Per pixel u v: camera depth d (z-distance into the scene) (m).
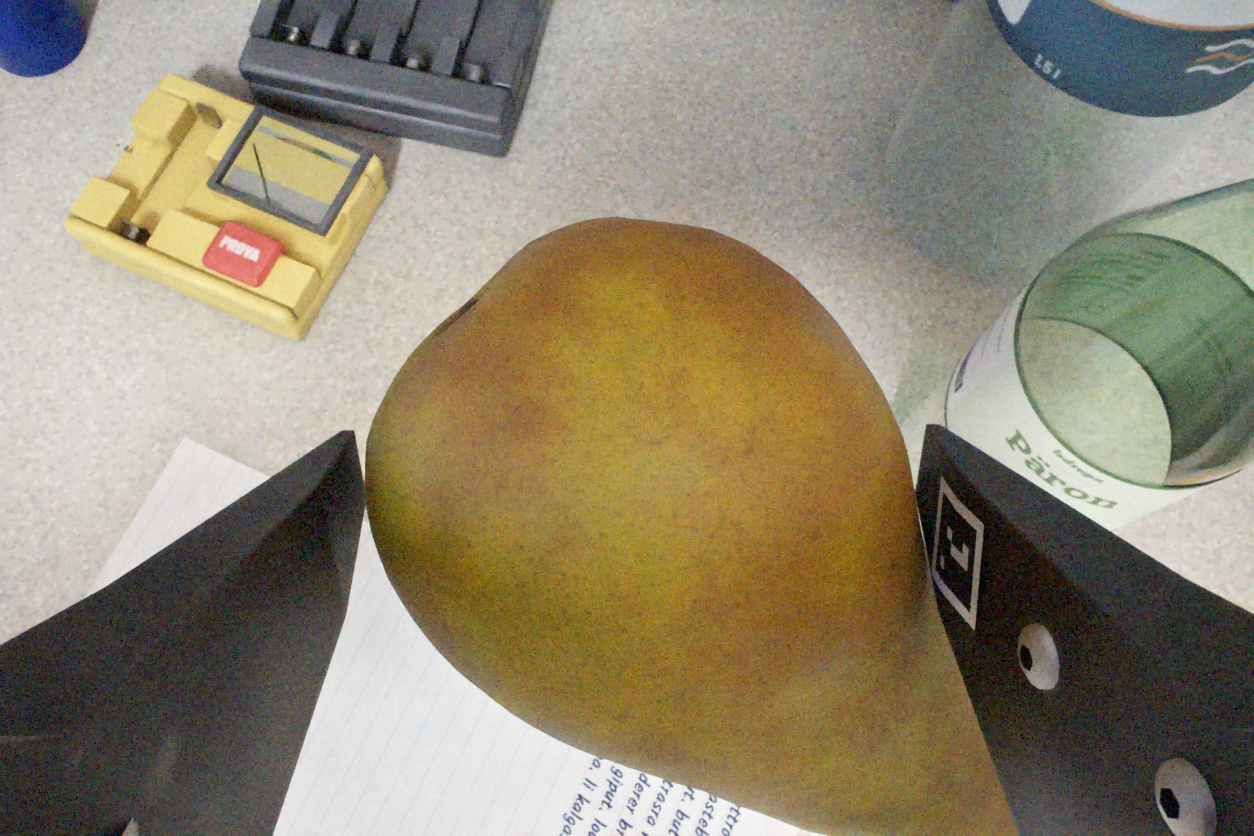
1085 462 0.250
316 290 0.386
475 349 0.104
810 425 0.102
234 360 0.391
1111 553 0.095
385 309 0.400
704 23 0.445
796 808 0.128
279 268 0.377
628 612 0.098
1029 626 0.097
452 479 0.101
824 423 0.103
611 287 0.103
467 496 0.101
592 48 0.440
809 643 0.105
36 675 0.080
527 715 0.113
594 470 0.096
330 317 0.398
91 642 0.084
